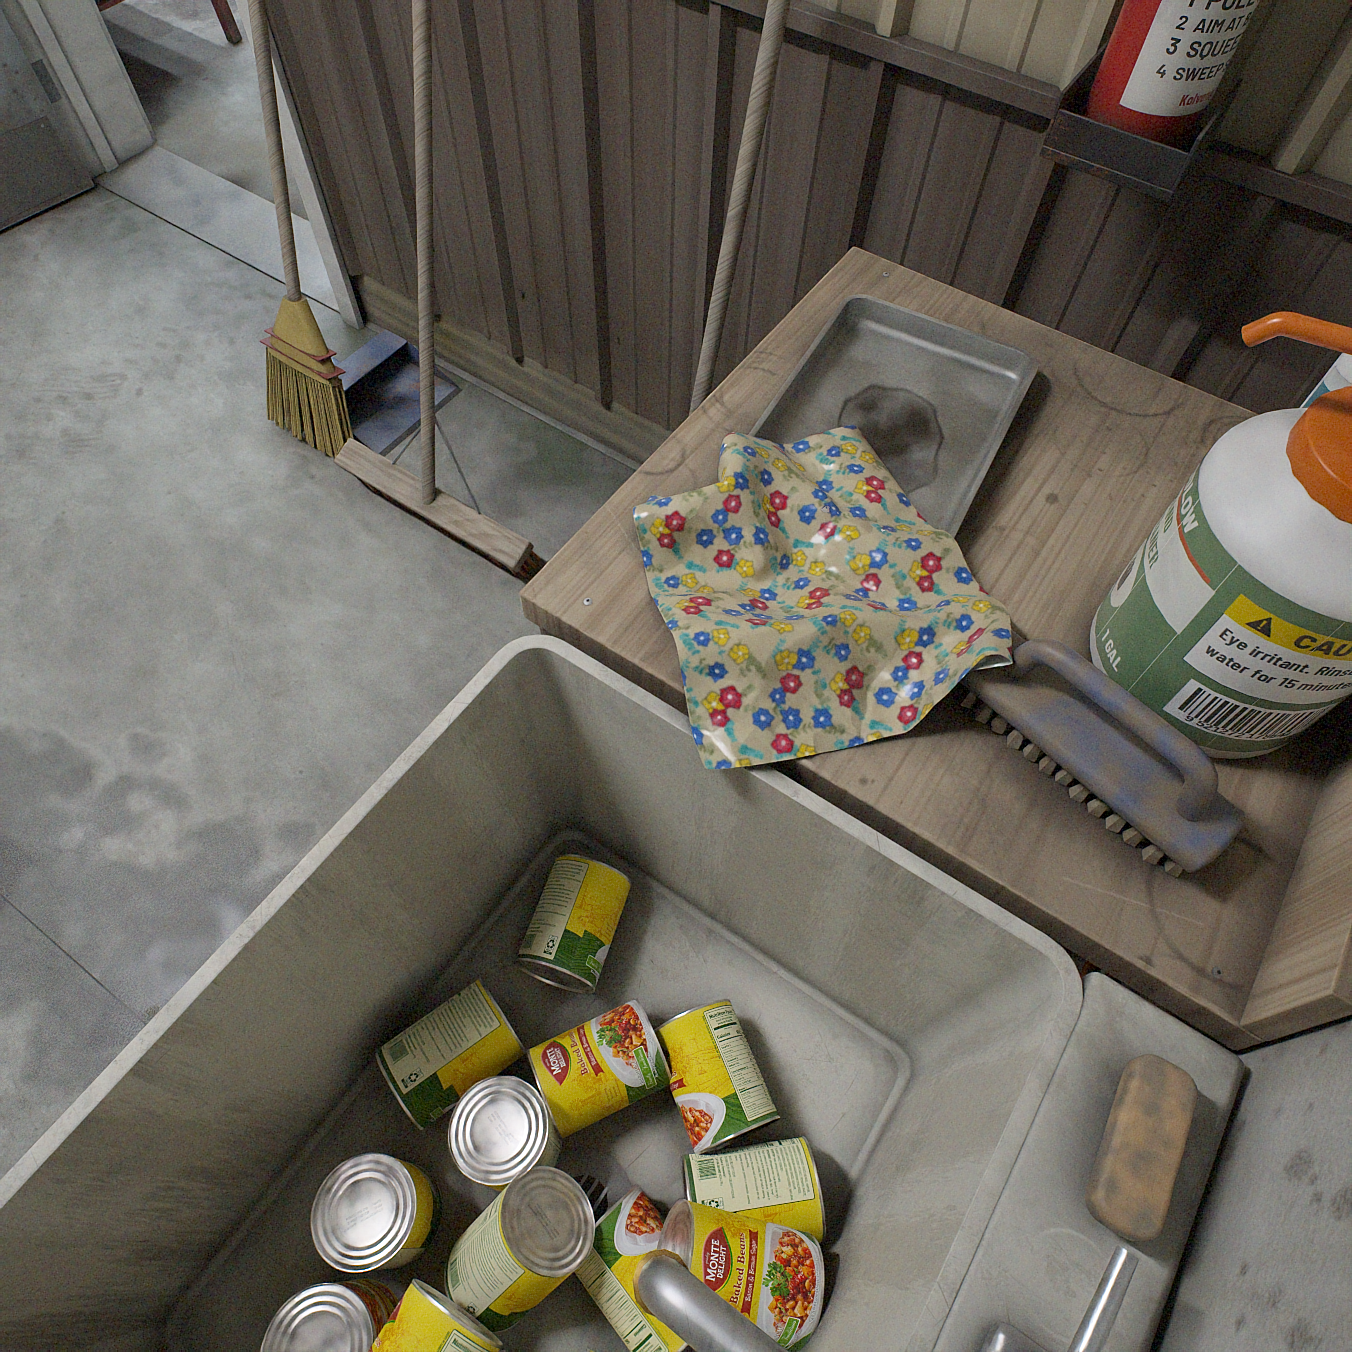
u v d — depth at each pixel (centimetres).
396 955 76.7
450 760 69.1
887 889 65.2
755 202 135.0
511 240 171.4
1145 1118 51.0
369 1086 81.7
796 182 129.3
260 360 212.3
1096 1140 53.4
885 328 88.1
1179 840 57.8
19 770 158.8
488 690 68.9
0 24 209.7
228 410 203.9
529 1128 71.3
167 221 237.8
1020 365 84.3
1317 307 103.2
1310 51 88.2
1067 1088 54.8
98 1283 62.3
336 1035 74.4
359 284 211.2
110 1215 59.8
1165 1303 49.7
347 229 197.8
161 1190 63.5
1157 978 58.0
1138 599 62.4
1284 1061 53.8
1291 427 54.1
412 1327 61.3
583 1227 69.2
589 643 71.1
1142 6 82.2
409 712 166.1
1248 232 100.2
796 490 73.8
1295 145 92.5
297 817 155.5
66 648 171.6
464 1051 76.5
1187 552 56.7
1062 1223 51.3
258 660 171.1
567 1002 85.7
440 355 212.8
